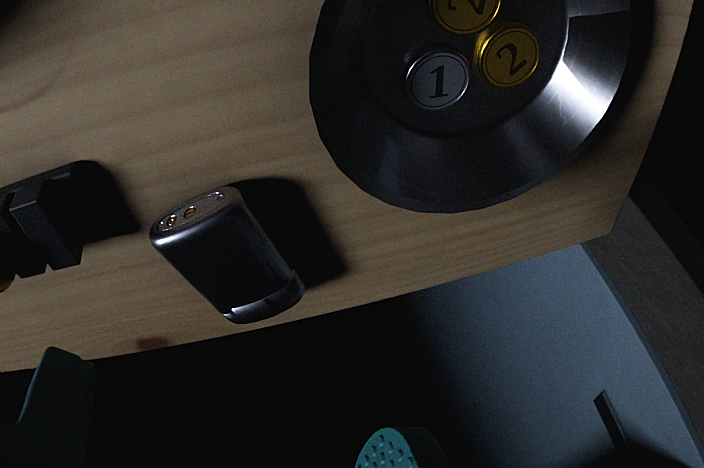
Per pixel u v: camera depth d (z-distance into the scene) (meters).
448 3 0.113
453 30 0.120
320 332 1.316
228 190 0.141
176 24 0.104
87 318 0.179
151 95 0.117
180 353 1.283
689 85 1.423
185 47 0.110
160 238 0.138
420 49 0.125
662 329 0.266
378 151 0.134
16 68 0.095
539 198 0.197
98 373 1.483
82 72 0.105
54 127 0.113
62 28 0.093
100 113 0.116
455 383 0.764
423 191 0.143
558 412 0.399
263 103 0.130
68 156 0.122
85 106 0.112
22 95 0.102
